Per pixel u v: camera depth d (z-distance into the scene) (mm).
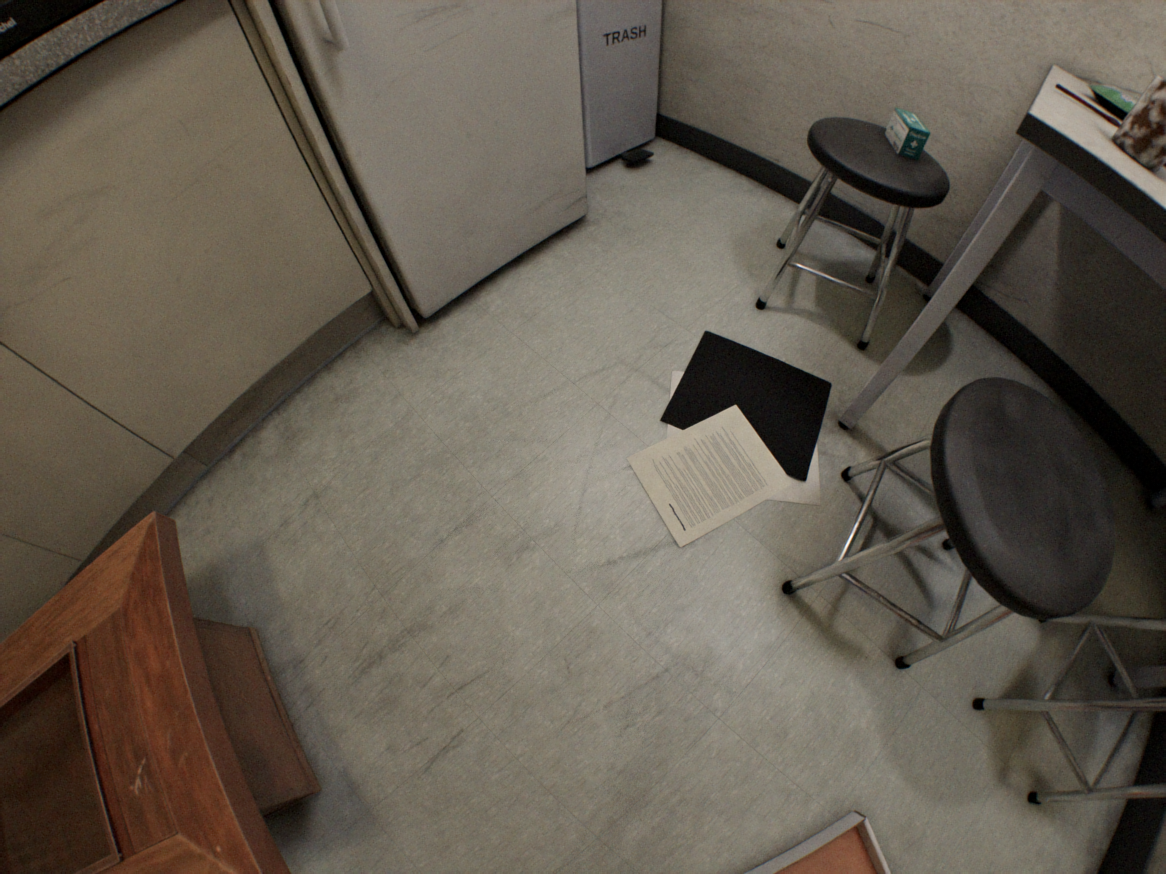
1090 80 473
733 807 639
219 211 588
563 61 797
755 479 907
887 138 747
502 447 956
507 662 767
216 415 836
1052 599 348
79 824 333
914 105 826
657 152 1475
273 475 941
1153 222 254
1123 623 500
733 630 781
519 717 723
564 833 629
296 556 855
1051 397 987
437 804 648
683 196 1339
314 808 627
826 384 1008
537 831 630
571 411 990
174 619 469
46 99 269
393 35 535
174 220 531
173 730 395
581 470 929
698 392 1001
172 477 869
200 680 453
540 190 1044
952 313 1120
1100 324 775
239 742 541
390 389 1033
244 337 789
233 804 367
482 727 714
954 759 630
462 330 1104
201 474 939
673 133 1471
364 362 1074
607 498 901
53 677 419
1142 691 607
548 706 732
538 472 929
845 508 874
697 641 775
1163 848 369
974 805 579
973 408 451
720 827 624
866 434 948
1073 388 935
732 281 1158
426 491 916
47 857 296
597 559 848
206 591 814
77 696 388
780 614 789
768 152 1269
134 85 349
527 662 767
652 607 806
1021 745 617
